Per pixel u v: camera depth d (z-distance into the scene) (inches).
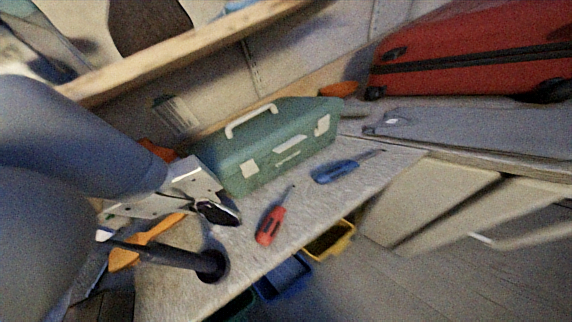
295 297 30.11
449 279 25.21
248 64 19.23
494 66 12.69
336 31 22.32
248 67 19.60
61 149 3.38
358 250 32.16
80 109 3.89
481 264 25.22
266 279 33.75
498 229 27.47
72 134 3.49
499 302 22.12
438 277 25.77
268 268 10.32
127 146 4.85
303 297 29.71
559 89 10.86
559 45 10.38
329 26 21.40
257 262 10.72
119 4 5.92
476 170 11.71
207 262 9.98
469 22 12.33
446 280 25.24
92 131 3.90
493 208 12.61
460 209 14.78
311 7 10.96
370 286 27.71
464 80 14.27
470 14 12.50
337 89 25.36
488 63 12.74
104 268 14.41
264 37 15.30
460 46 13.16
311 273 24.68
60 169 3.58
